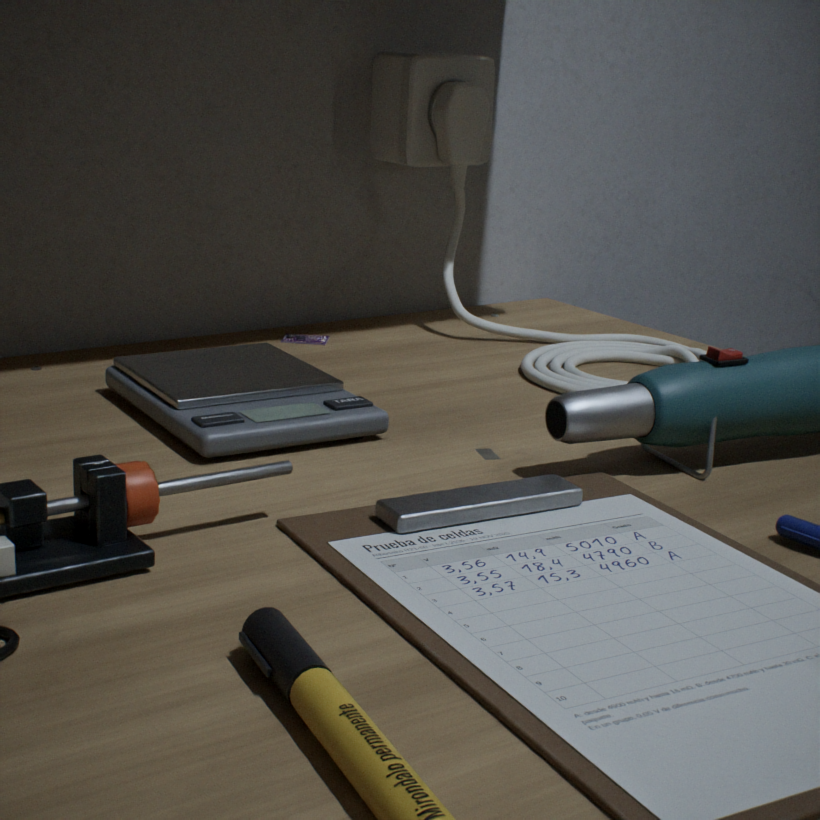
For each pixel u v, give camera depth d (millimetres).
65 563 477
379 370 789
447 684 423
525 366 789
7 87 749
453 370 796
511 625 457
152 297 833
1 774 363
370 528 539
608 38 998
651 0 1014
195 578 492
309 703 384
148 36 790
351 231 907
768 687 422
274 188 864
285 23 840
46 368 760
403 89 860
